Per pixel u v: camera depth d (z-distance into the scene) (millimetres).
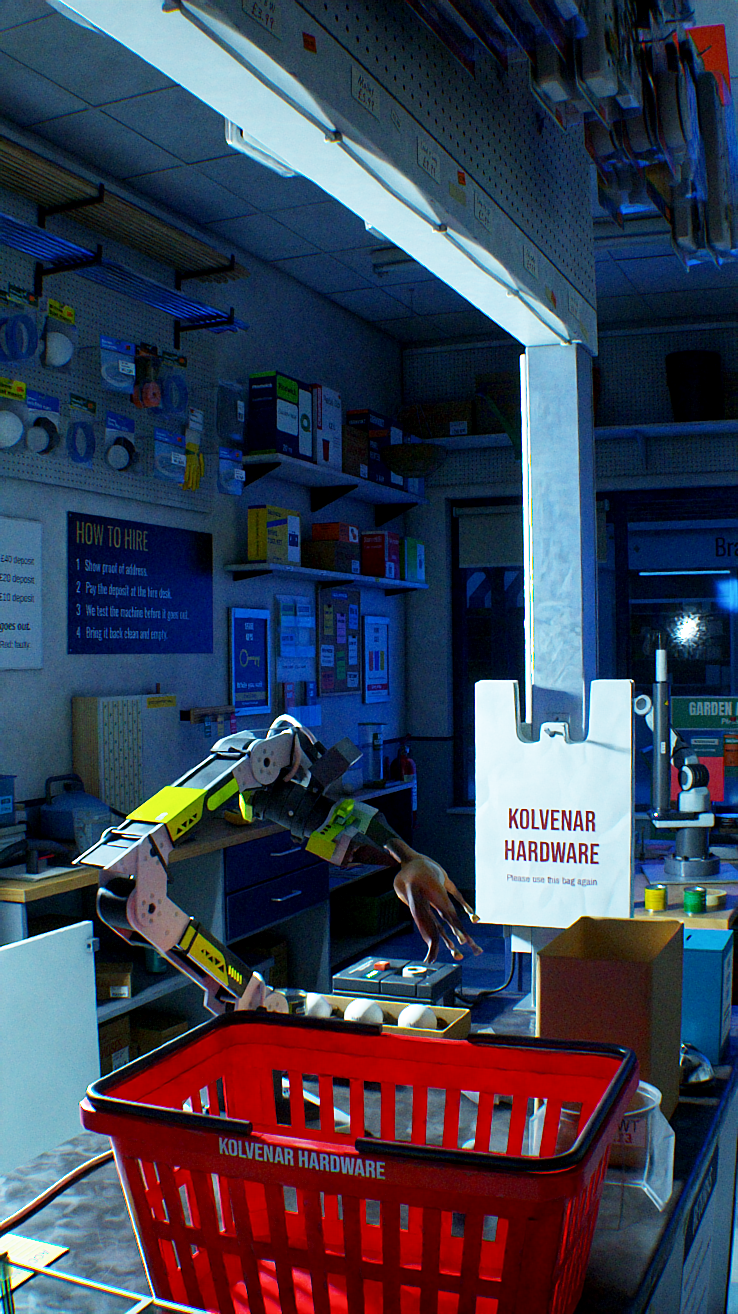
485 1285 879
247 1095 1221
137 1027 4010
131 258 4567
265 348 5622
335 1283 1088
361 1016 1868
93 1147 1426
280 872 4460
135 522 4649
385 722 6907
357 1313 923
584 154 2067
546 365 2028
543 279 1782
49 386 4123
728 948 1761
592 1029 1382
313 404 5535
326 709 6206
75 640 4298
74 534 4293
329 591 6221
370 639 6692
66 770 4246
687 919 3086
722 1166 1812
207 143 4199
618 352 6684
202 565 5105
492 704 2037
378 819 1594
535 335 1968
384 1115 1174
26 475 4017
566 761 1989
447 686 7109
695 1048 1717
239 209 4896
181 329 4853
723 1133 1799
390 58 1238
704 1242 1655
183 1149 940
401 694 7129
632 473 6664
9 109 3793
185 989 4146
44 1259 1117
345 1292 1070
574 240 1971
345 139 1176
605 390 6715
